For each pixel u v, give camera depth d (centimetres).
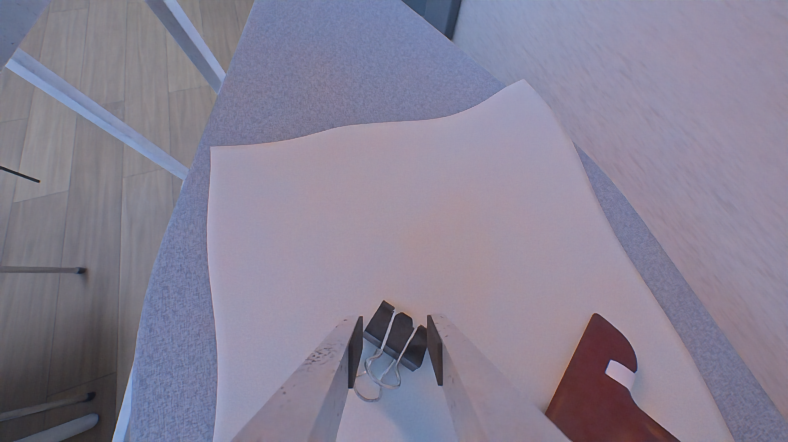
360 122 19.3
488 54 35.6
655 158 20.5
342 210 16.5
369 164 17.9
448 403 8.9
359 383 13.1
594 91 23.4
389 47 22.6
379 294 14.8
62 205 101.4
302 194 16.7
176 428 12.0
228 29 144.6
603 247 16.9
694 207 19.0
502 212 17.3
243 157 17.3
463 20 38.7
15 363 81.8
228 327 13.5
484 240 16.4
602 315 15.3
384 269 15.3
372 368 13.4
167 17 44.5
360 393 12.9
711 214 18.2
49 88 55.6
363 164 17.9
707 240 18.9
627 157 22.4
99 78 125.4
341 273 15.1
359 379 13.2
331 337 10.2
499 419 5.7
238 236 15.3
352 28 23.2
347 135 18.5
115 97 122.0
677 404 13.8
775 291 16.4
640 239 17.5
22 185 103.1
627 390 12.3
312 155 17.8
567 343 14.5
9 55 24.1
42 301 88.7
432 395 13.1
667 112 18.9
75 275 92.5
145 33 138.7
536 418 5.7
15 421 76.7
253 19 22.6
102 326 87.3
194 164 17.1
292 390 6.8
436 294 15.0
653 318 15.4
